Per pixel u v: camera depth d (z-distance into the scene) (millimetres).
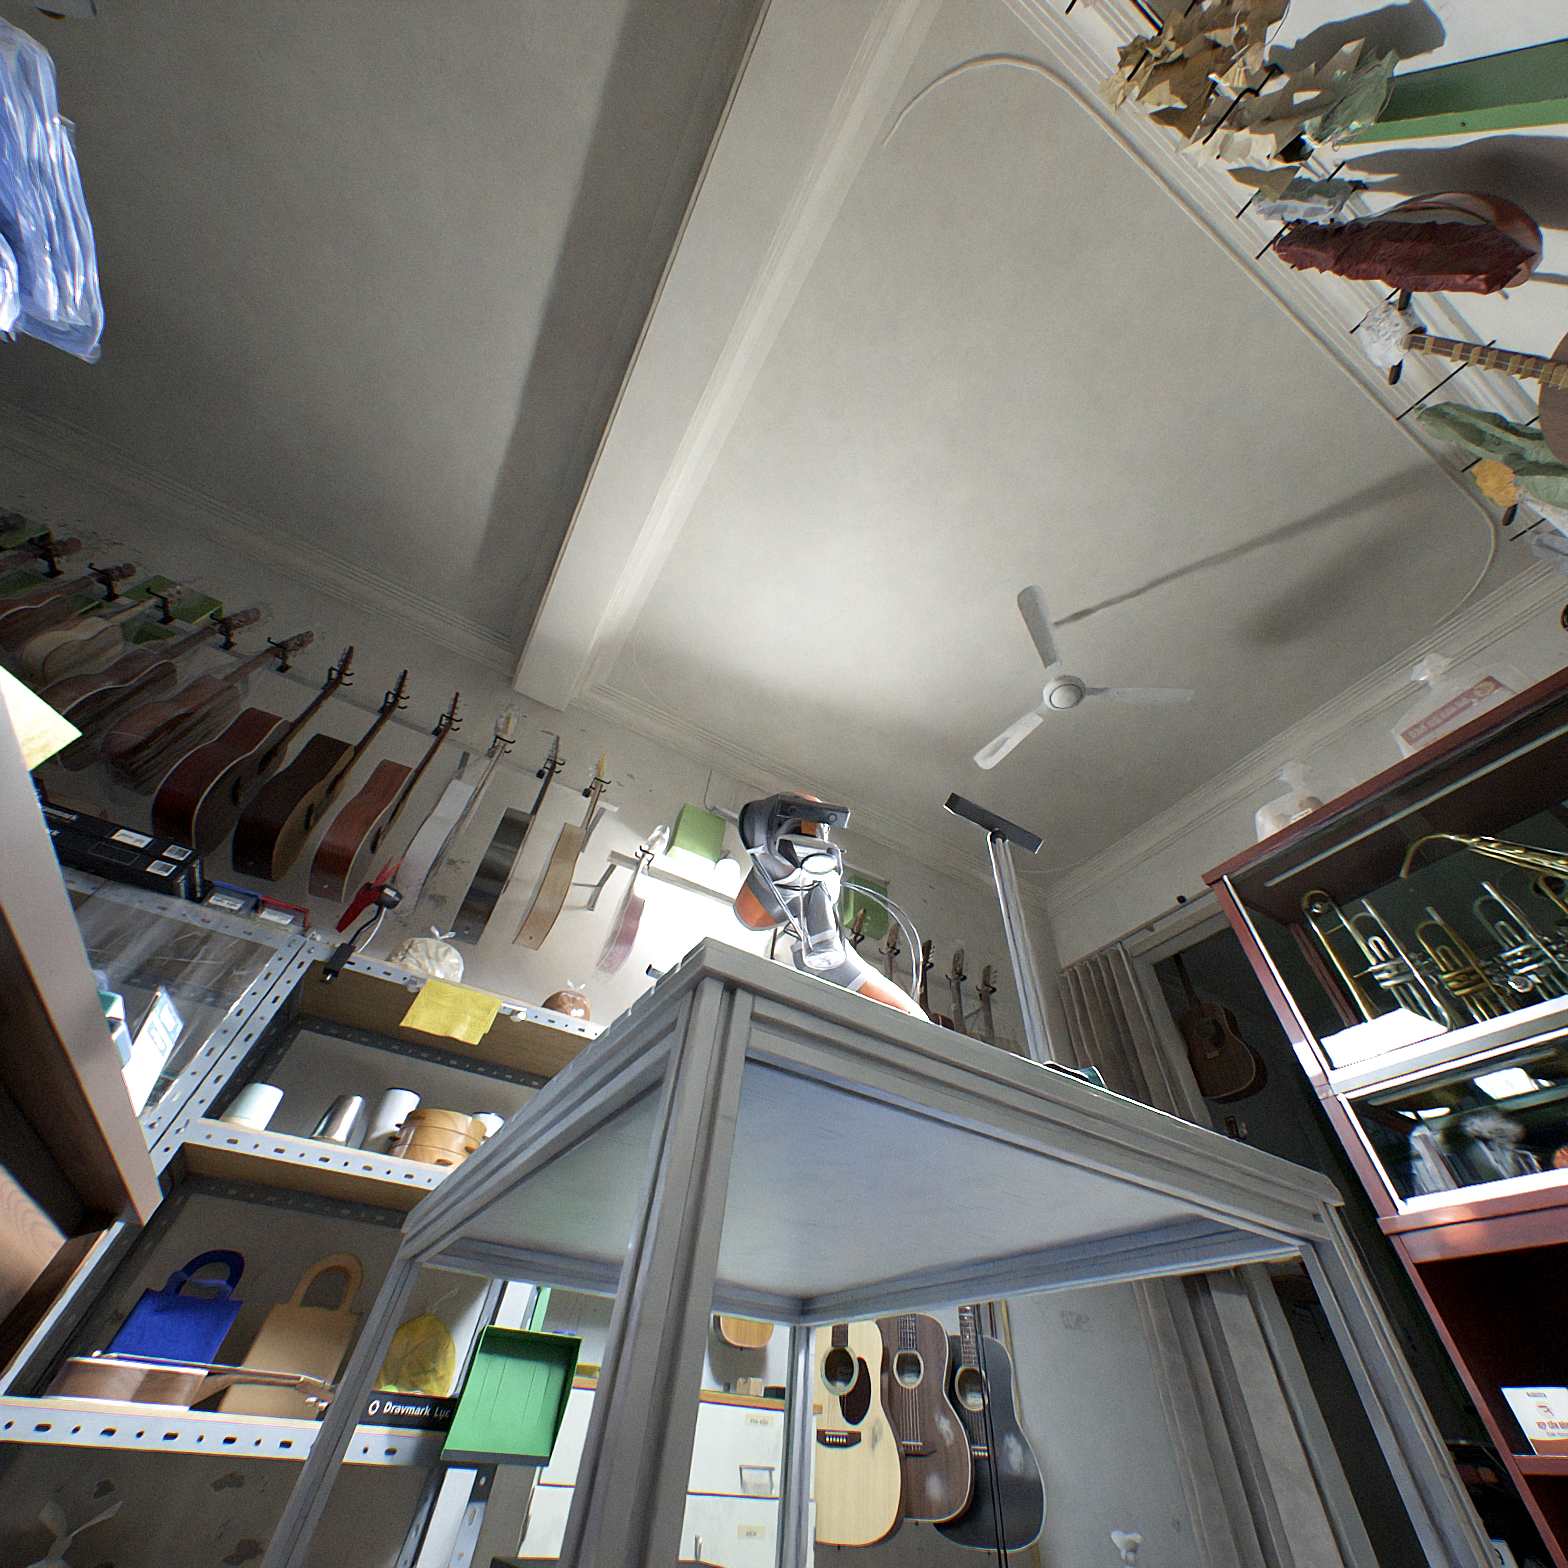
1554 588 2975
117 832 1672
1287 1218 747
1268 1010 5277
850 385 2648
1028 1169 789
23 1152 483
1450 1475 641
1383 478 2783
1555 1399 1209
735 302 2289
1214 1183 727
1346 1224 4398
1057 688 2901
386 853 2616
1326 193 1498
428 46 2066
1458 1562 604
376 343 2634
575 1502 327
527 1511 1483
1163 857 4208
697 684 3706
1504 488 2050
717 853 3403
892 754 3989
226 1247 1744
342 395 2772
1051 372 2581
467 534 3166
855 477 2892
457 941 2546
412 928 2490
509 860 2347
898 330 2513
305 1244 1823
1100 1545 2393
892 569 3176
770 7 1823
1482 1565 590
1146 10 1775
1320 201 1502
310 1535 925
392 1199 1865
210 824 2086
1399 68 1303
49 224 881
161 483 3049
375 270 2469
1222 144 1637
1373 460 2737
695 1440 1701
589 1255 1263
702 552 3167
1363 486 2809
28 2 1688
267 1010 1669
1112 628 3331
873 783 4164
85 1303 1565
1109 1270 961
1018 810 4263
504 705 3413
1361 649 3339
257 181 2311
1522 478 1707
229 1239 1756
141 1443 1185
